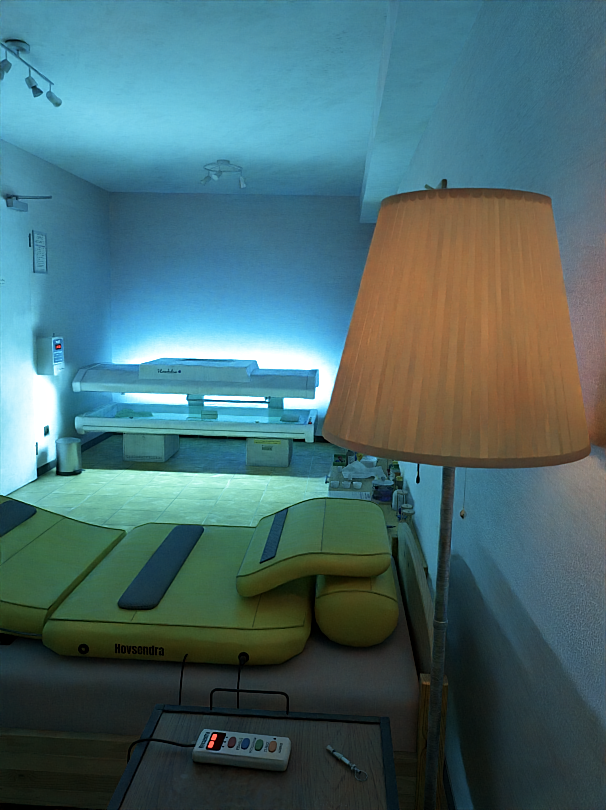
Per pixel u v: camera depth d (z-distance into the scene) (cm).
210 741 109.4
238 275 684.2
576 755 95.8
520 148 138.4
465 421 79.0
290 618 159.1
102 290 670.0
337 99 357.6
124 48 293.3
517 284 80.8
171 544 198.7
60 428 580.4
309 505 201.1
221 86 341.2
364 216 623.4
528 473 124.7
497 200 81.3
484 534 160.1
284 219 673.7
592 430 93.8
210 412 613.2
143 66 315.1
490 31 172.6
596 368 93.1
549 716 108.1
